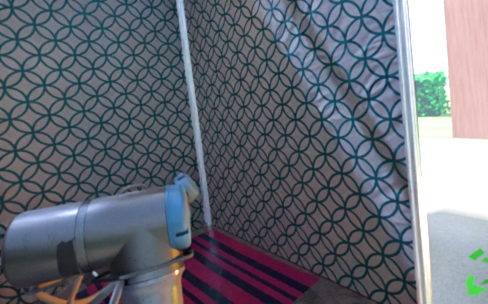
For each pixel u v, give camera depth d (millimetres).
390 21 592
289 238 894
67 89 915
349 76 675
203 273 892
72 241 290
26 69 849
